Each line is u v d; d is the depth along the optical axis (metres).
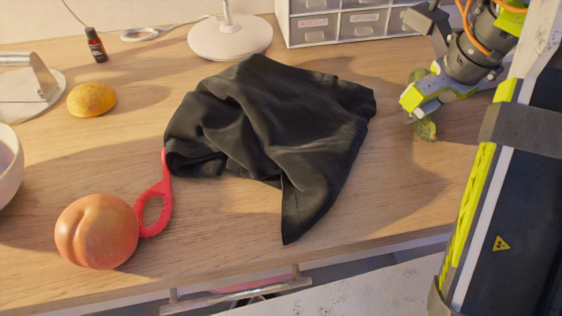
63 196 0.492
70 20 0.765
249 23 0.755
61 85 0.653
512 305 0.210
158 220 0.446
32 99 0.624
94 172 0.520
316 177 0.460
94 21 0.776
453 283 0.191
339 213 0.468
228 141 0.500
